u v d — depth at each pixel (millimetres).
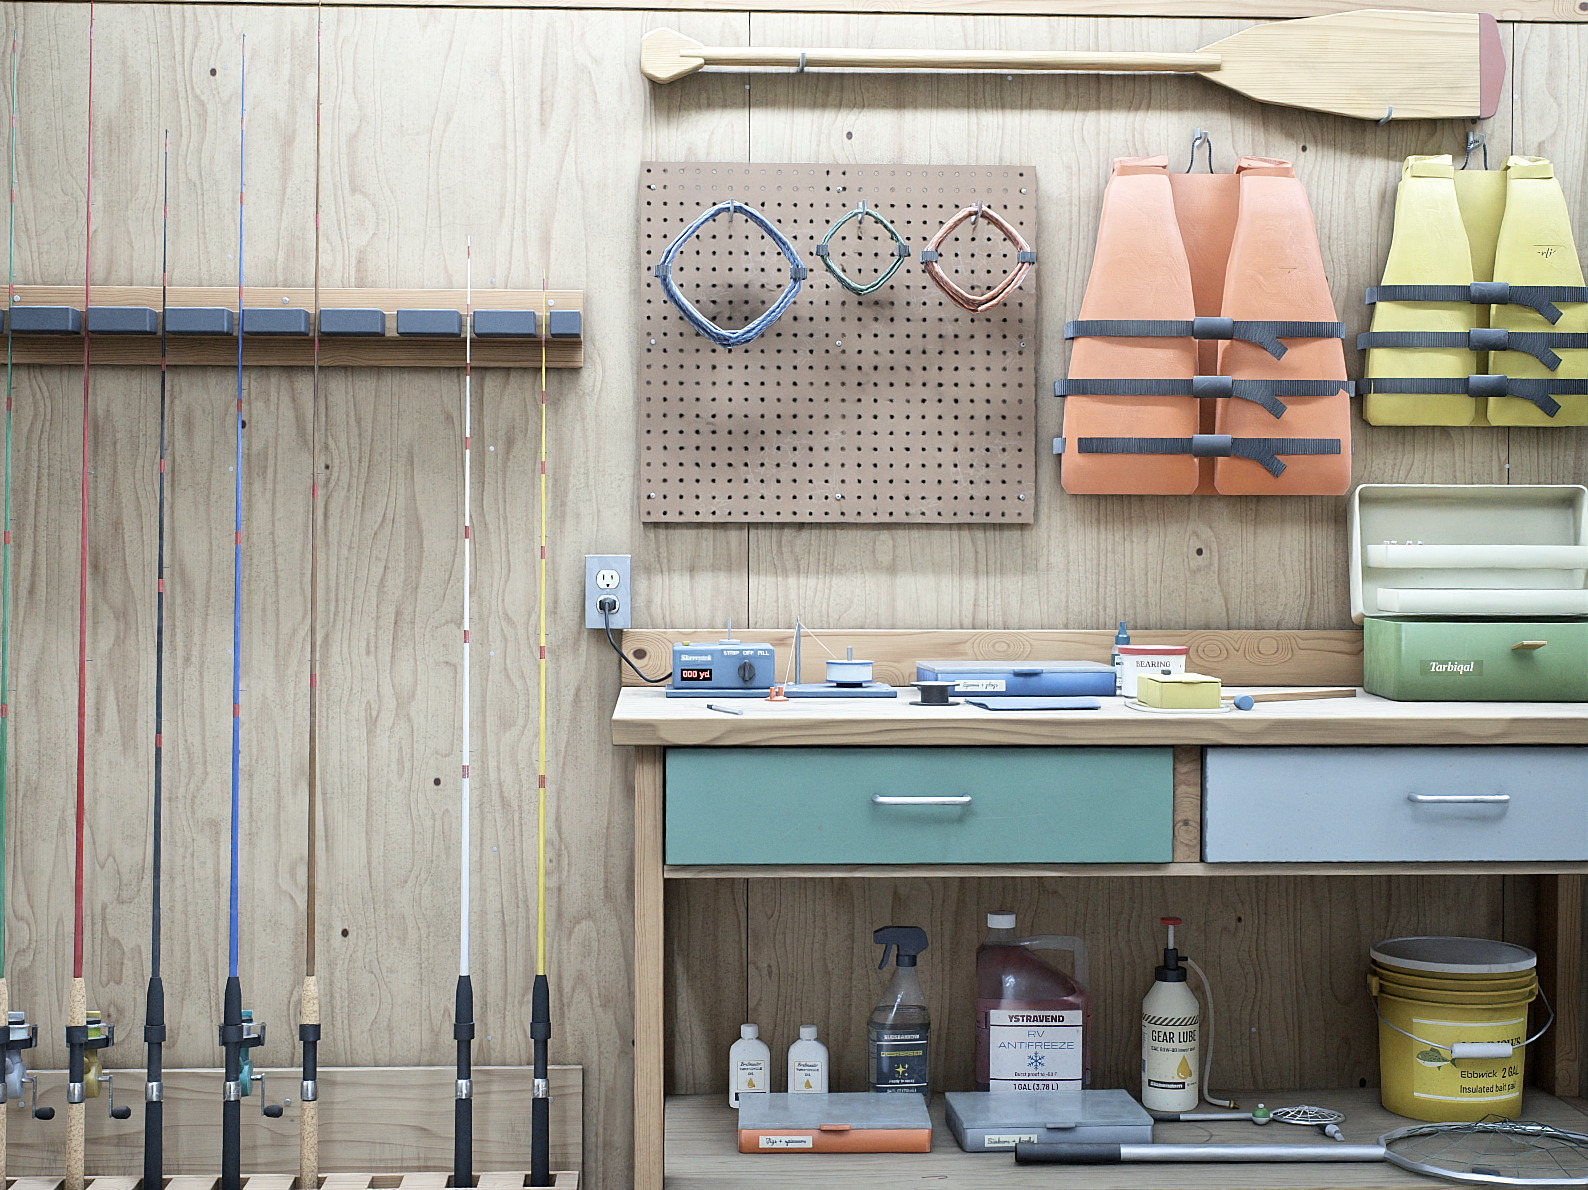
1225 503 3647
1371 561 3514
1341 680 3640
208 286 3559
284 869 3589
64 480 3556
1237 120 3632
